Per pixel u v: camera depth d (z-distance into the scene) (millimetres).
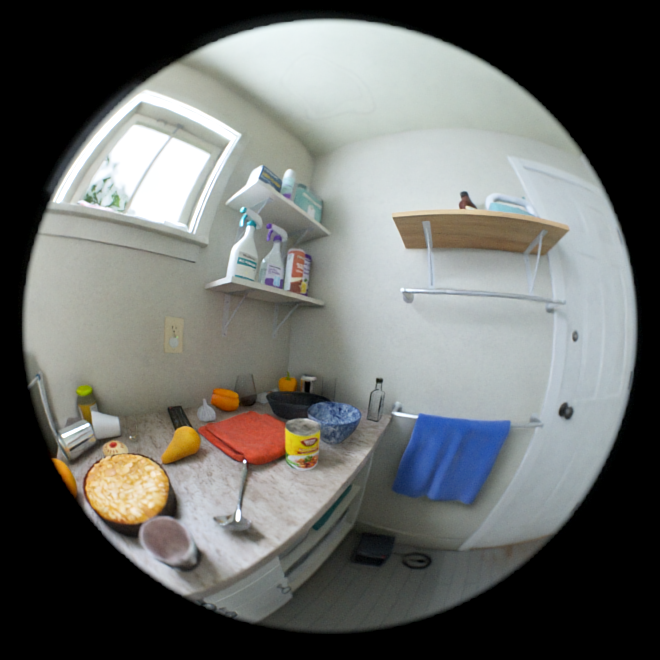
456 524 401
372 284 745
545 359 358
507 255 455
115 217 204
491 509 332
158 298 409
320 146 869
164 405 417
